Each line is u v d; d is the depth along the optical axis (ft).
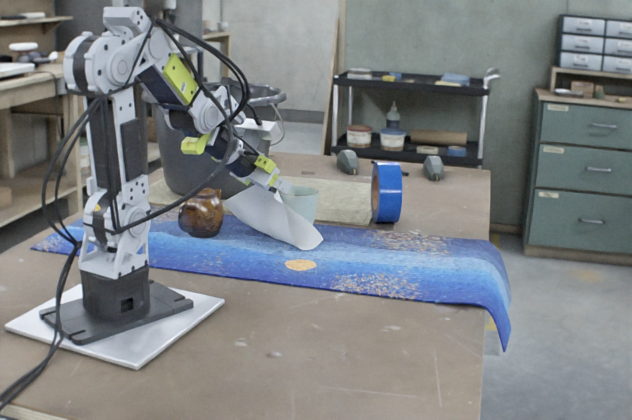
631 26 11.460
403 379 3.096
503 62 12.744
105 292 3.359
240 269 4.253
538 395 7.878
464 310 3.805
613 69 11.726
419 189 6.165
